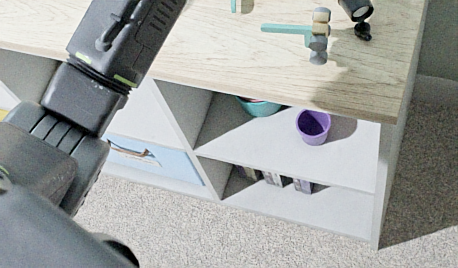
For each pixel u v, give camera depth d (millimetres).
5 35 908
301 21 821
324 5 826
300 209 1285
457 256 1249
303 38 809
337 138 1051
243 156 1069
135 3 529
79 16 897
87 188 520
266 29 745
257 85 791
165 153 1217
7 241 147
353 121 1059
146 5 530
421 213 1301
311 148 1051
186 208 1405
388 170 922
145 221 1410
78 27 547
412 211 1306
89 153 516
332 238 1313
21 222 148
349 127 1055
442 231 1276
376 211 1070
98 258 141
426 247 1268
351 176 1016
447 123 1378
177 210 1407
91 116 530
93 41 538
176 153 1194
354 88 763
